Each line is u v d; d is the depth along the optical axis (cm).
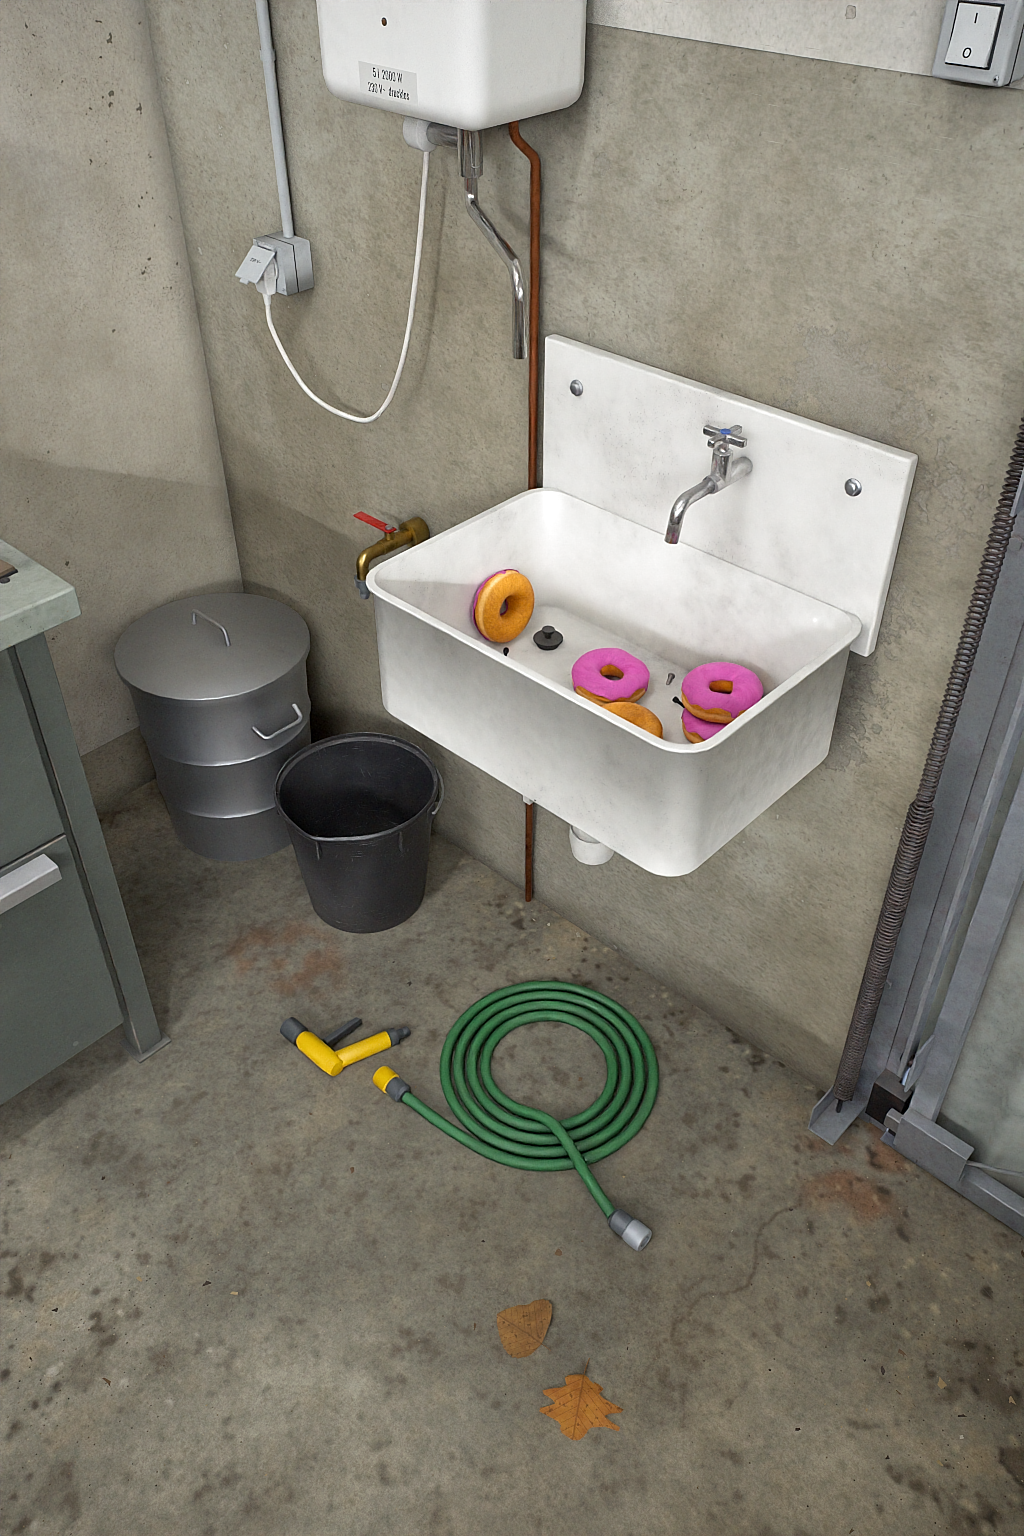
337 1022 202.6
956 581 134.3
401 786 223.0
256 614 221.1
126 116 187.7
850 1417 155.5
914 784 151.5
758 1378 159.0
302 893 225.4
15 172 179.4
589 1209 176.9
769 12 119.7
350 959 213.2
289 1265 170.5
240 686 206.2
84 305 195.6
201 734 210.5
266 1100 191.0
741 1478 150.0
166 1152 184.1
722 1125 187.7
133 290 200.5
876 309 126.1
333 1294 167.3
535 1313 164.8
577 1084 193.3
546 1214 176.3
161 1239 173.5
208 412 221.2
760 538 147.5
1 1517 147.1
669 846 133.4
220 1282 168.7
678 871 135.8
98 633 224.5
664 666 167.7
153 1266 170.5
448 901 223.9
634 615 168.3
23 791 155.3
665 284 142.3
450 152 155.4
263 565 235.6
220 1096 191.6
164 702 205.4
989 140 111.5
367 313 180.5
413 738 227.5
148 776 248.8
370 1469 150.7
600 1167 182.1
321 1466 151.0
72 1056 197.5
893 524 134.2
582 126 140.2
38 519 205.8
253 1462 151.3
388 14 127.3
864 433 133.6
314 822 223.4
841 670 143.1
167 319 207.2
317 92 166.6
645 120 134.3
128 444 212.1
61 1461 151.6
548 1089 192.6
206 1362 160.5
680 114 131.1
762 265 132.7
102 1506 147.8
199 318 211.2
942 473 129.5
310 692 246.4
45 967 171.1
